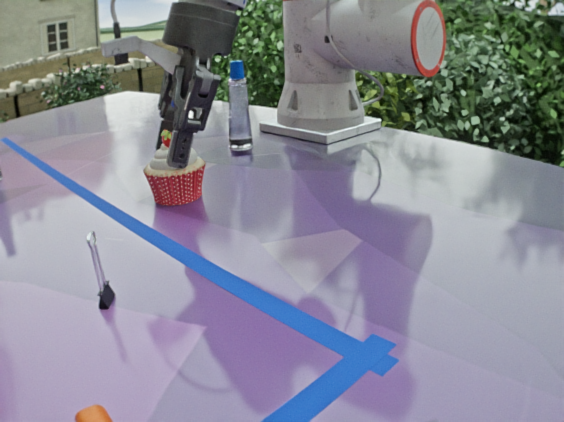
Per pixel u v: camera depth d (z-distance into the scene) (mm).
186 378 250
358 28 610
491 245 386
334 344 277
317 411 226
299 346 277
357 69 664
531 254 367
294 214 460
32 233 434
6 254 390
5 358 254
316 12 656
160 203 494
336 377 250
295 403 232
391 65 618
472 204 473
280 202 490
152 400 232
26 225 453
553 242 385
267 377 252
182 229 435
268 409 228
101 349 271
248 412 226
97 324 296
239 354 271
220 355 270
